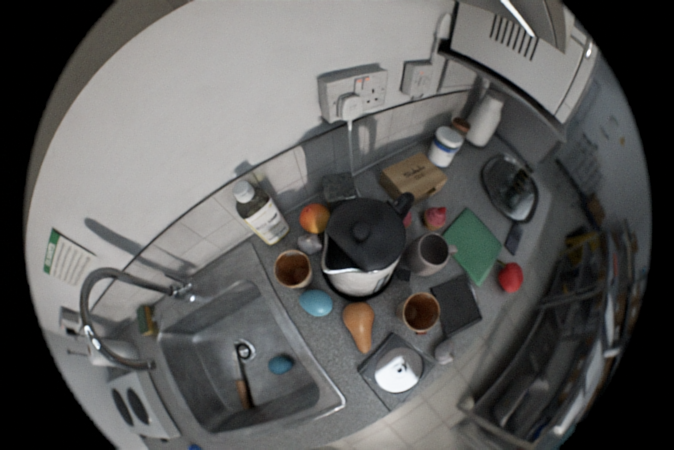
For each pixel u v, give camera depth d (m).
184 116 0.195
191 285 0.383
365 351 0.348
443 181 0.493
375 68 0.291
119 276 0.198
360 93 0.307
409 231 0.492
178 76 0.143
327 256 0.268
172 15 0.062
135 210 0.226
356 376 0.340
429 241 0.434
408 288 0.426
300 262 0.431
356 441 0.745
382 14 0.203
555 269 1.138
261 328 0.542
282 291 0.437
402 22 0.229
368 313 0.352
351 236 0.256
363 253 0.245
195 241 0.386
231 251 0.485
